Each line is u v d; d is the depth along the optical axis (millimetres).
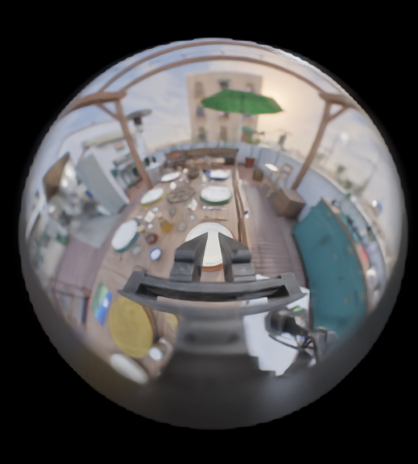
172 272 63
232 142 2846
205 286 57
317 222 786
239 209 716
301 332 146
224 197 699
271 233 1408
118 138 1519
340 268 411
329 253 584
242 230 562
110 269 396
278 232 1416
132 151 1019
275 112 811
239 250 75
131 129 1684
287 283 54
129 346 144
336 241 504
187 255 71
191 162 2118
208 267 421
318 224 771
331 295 423
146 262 435
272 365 163
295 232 1220
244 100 795
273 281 57
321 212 714
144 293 56
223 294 58
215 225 537
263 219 1594
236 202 819
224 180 959
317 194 991
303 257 996
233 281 61
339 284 373
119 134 1359
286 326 250
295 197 1265
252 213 1686
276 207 1686
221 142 3058
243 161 3709
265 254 1203
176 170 2557
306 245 970
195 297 69
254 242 1322
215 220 597
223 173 1044
